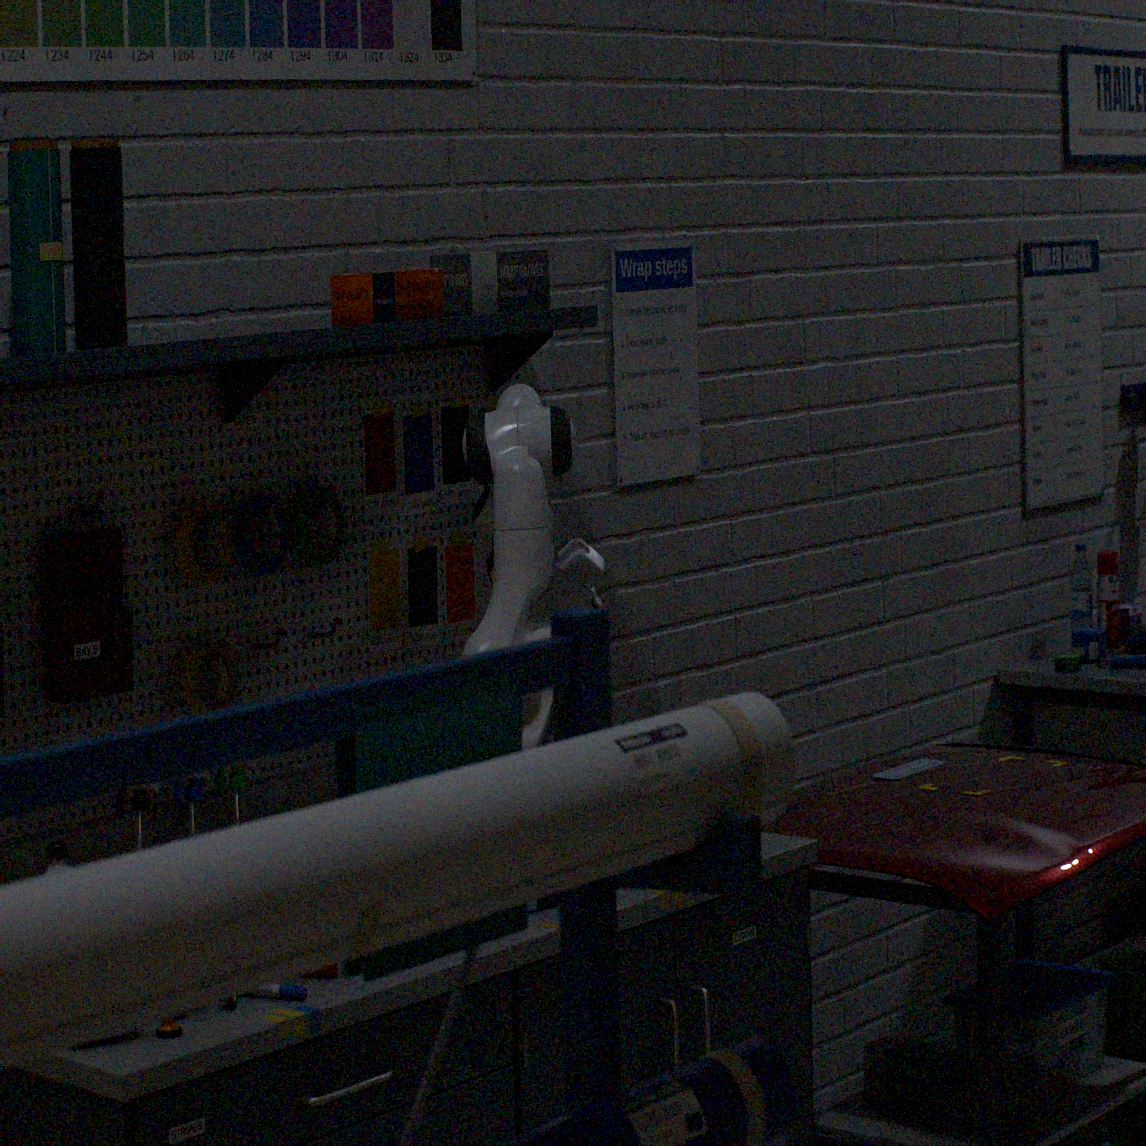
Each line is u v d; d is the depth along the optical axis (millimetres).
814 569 6558
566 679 3030
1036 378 7304
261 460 5159
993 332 7146
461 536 5586
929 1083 6064
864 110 6664
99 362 4569
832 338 6586
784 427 6448
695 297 6165
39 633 4764
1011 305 7211
